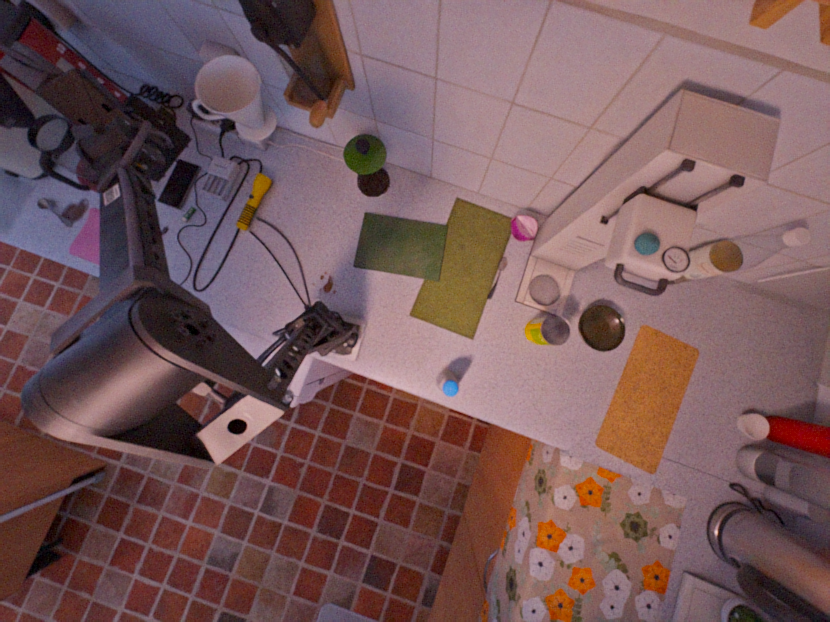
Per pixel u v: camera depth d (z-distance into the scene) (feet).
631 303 2.498
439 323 2.466
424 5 1.306
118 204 0.906
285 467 5.098
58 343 0.594
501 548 2.771
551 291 2.470
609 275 2.530
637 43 1.170
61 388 0.519
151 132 1.335
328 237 2.571
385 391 5.272
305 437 5.163
